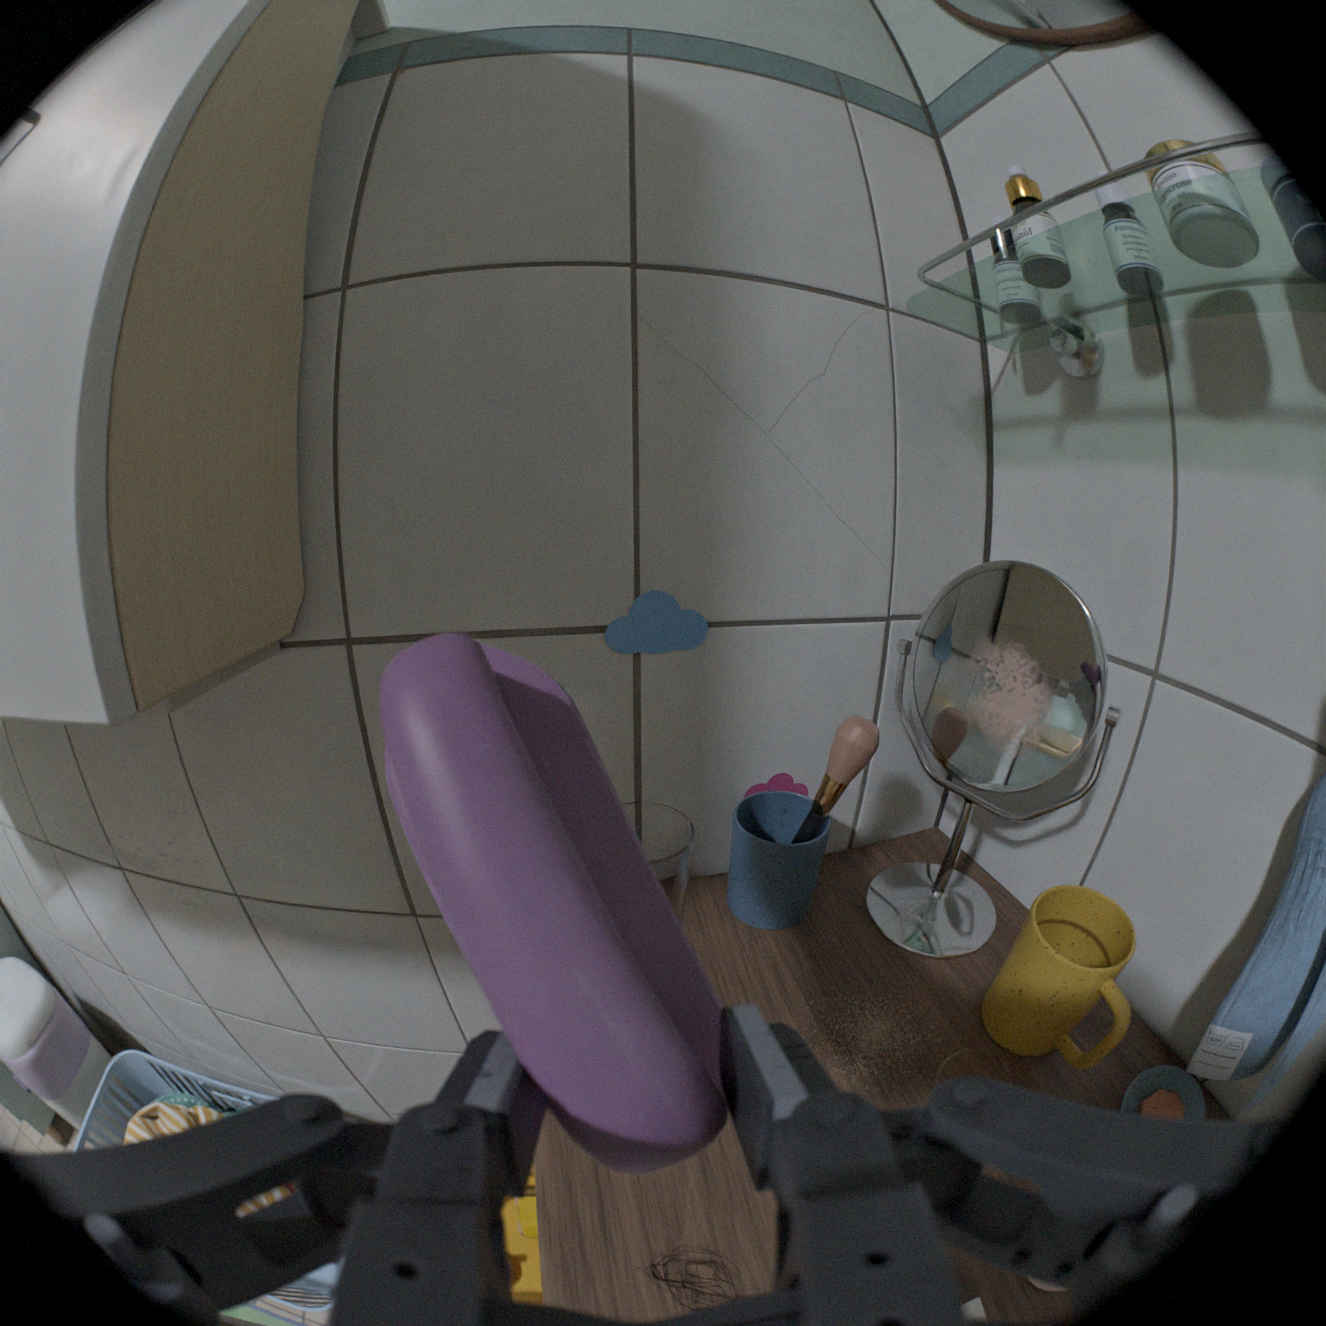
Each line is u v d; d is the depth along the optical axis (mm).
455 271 248
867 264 277
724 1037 77
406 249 236
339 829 334
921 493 330
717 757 360
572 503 300
